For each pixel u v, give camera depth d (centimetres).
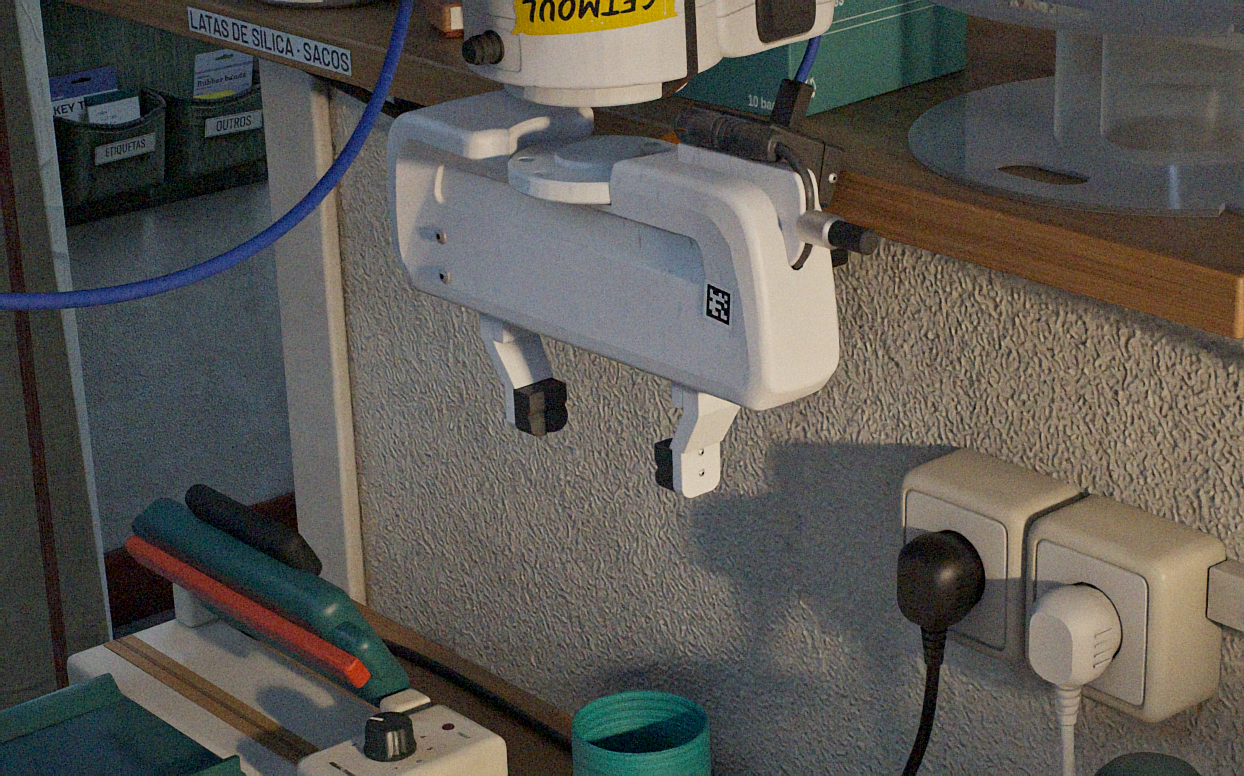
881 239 134.0
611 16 85.4
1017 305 127.9
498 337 97.0
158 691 153.7
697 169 86.8
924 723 130.9
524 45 86.3
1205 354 119.7
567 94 87.7
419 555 175.8
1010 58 113.7
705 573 152.4
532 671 168.9
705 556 151.9
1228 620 120.6
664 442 92.0
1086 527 123.1
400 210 97.7
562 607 164.4
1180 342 120.7
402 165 96.6
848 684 145.0
